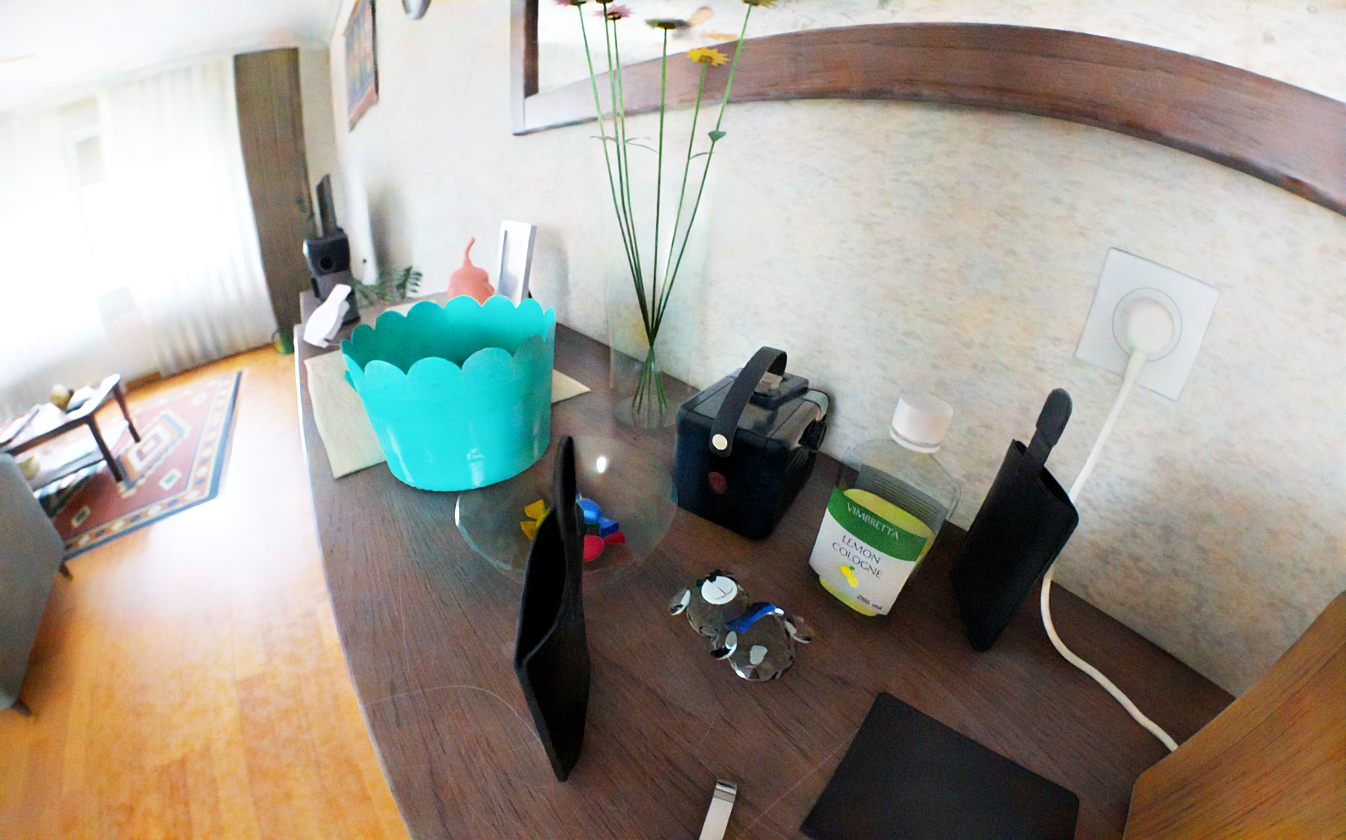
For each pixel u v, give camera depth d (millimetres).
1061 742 186
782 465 300
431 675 233
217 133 2186
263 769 740
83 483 1496
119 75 1412
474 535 334
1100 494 269
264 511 1504
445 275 1330
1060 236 241
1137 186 185
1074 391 268
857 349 409
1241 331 157
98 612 943
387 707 212
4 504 679
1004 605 225
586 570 311
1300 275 112
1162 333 184
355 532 327
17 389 1676
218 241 2569
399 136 1362
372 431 452
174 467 1693
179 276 2453
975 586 257
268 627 1078
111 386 1567
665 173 513
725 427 304
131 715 718
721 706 228
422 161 1218
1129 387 218
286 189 2684
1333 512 115
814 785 189
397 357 429
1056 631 254
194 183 2246
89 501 1391
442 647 250
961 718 211
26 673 641
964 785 173
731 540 341
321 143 2871
